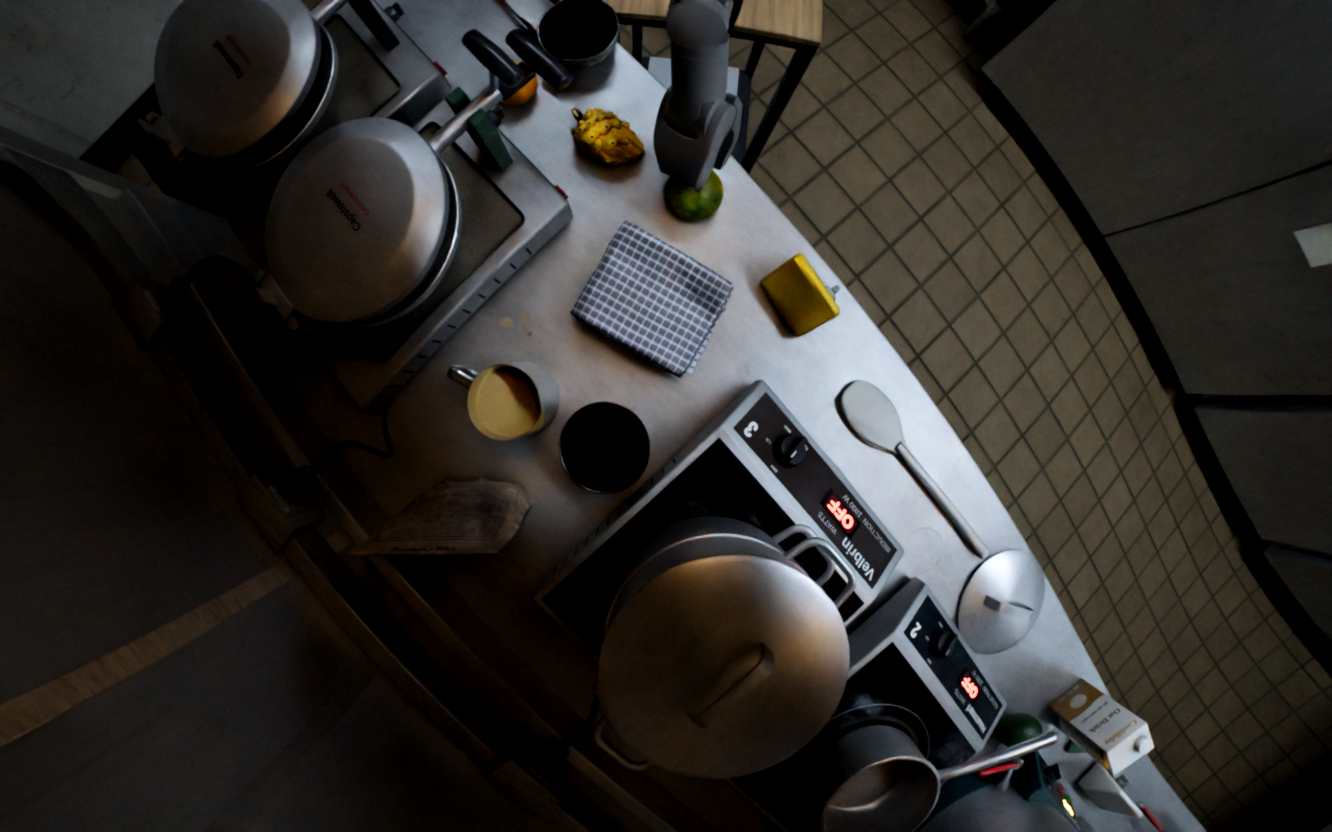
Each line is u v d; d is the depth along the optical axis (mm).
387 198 579
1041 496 1854
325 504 771
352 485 836
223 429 612
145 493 459
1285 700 2001
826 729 823
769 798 830
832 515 817
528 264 855
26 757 272
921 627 840
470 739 641
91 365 487
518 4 817
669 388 877
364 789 460
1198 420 1868
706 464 784
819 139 1731
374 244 582
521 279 856
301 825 368
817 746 825
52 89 1367
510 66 542
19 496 353
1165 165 1231
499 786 635
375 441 866
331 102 733
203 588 459
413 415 865
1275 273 1173
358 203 577
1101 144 1372
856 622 917
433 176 589
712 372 877
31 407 405
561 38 809
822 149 1734
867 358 884
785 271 801
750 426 801
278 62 557
